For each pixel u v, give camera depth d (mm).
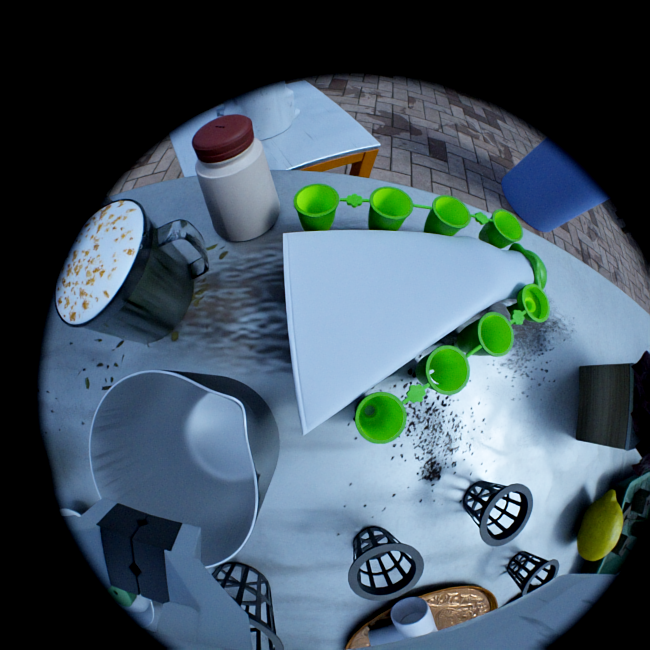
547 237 1254
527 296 191
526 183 994
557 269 257
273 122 342
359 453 222
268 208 179
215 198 141
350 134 404
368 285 176
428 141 1122
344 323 173
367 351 173
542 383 252
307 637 218
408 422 228
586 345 266
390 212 197
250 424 111
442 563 239
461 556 242
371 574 202
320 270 175
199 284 198
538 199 1007
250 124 98
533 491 255
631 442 182
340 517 221
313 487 217
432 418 231
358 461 222
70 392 173
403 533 230
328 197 174
